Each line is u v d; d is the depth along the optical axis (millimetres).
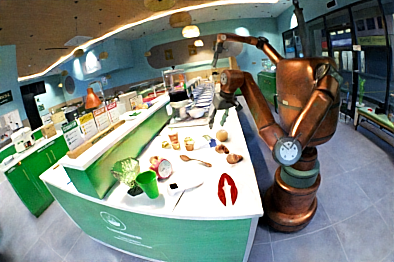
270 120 503
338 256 435
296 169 829
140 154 909
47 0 1350
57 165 781
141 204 511
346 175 1132
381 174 818
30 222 801
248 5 4238
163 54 6820
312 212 797
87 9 2538
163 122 1354
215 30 6144
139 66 7167
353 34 1712
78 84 7955
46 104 6939
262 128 515
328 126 586
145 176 564
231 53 6392
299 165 806
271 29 5725
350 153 1419
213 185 579
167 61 6914
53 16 1995
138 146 909
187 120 1274
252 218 427
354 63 1963
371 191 746
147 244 634
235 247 524
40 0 1203
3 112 1690
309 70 541
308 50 632
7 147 943
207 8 4412
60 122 1848
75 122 559
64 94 8519
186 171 696
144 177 561
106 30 4468
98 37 4865
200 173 668
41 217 962
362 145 1439
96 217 628
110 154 647
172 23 2671
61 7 1865
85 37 4205
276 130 486
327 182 1179
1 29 883
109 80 7560
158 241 588
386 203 495
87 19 3048
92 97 1083
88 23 3316
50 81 7220
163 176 641
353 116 2238
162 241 580
